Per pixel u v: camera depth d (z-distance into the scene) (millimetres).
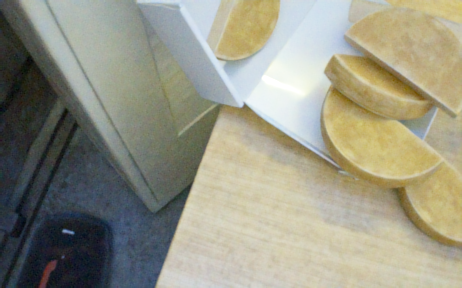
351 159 456
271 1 561
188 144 1052
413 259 482
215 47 532
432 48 445
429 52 446
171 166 1069
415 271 476
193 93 926
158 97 820
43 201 1307
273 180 524
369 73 467
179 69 828
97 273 1138
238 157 537
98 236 1176
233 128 552
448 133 541
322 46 570
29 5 487
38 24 516
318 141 529
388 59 456
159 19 465
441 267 476
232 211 511
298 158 534
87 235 1169
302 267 483
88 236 1168
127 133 830
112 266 1226
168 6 444
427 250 485
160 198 1158
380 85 458
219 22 541
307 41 569
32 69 1269
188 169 1156
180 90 869
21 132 1312
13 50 1534
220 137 547
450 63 440
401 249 487
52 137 1367
